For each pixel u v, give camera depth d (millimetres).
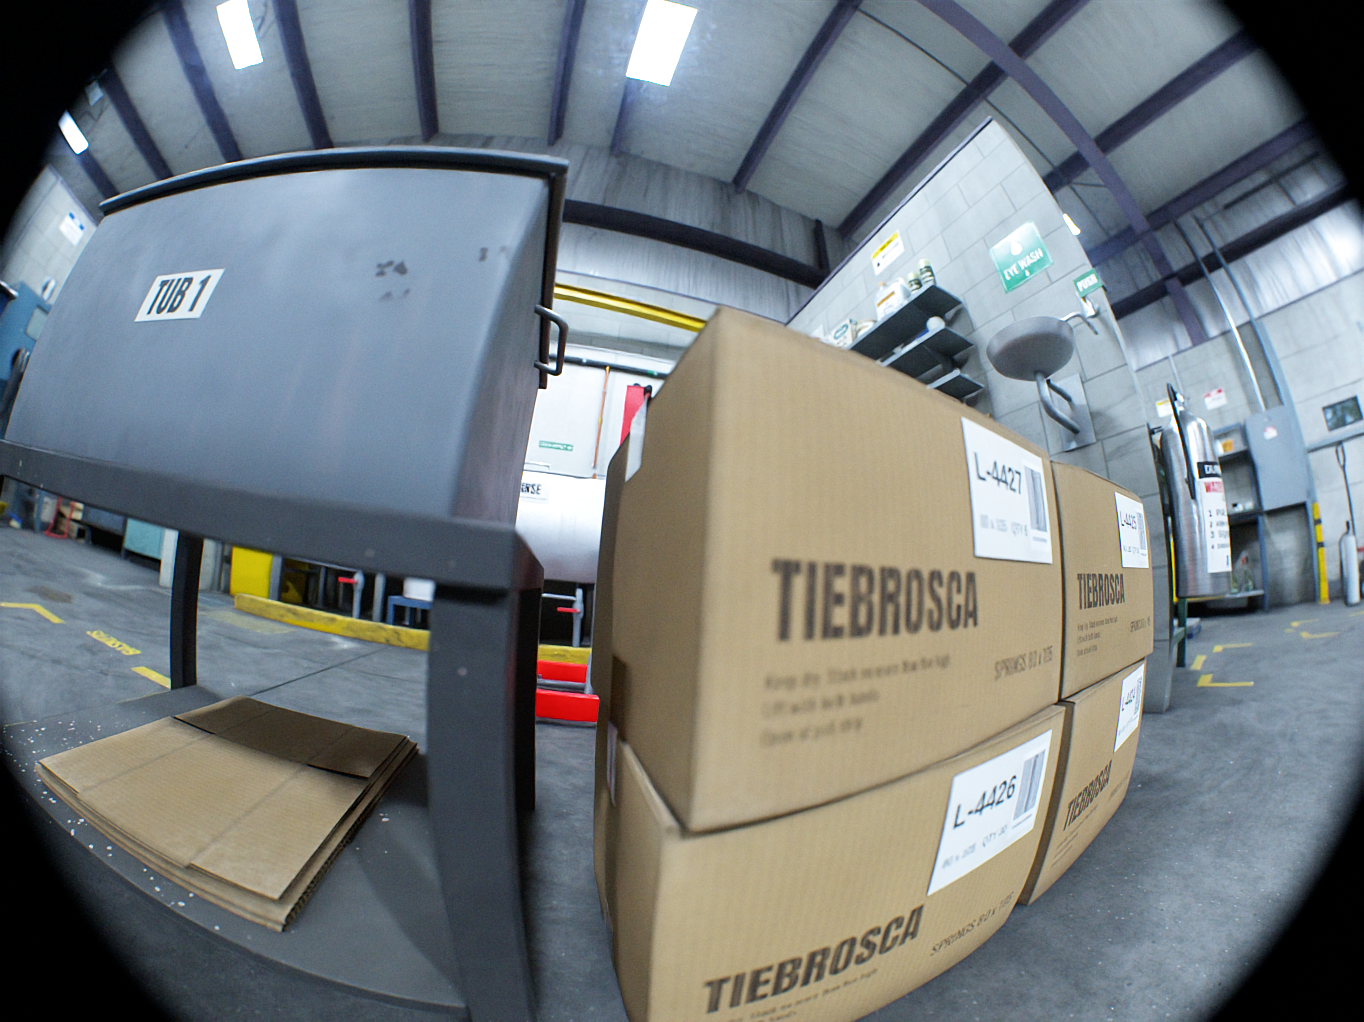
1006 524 262
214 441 152
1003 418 1261
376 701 789
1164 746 412
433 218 225
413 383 207
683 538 197
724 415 185
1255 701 341
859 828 179
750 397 192
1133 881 166
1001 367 998
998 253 1222
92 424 98
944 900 186
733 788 155
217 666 583
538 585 449
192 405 146
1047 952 144
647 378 3118
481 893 139
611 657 321
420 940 152
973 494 249
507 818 156
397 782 370
